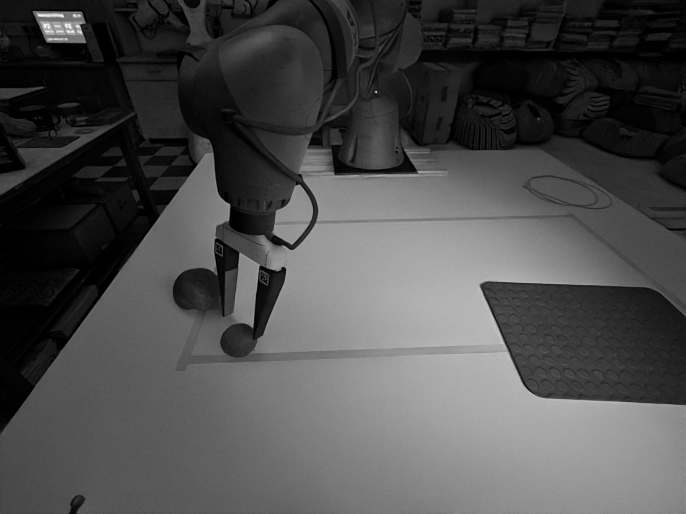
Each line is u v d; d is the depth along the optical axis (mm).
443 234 854
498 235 853
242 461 426
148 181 2705
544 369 533
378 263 755
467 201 1001
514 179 1132
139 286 686
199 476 412
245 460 426
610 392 503
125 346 566
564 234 860
